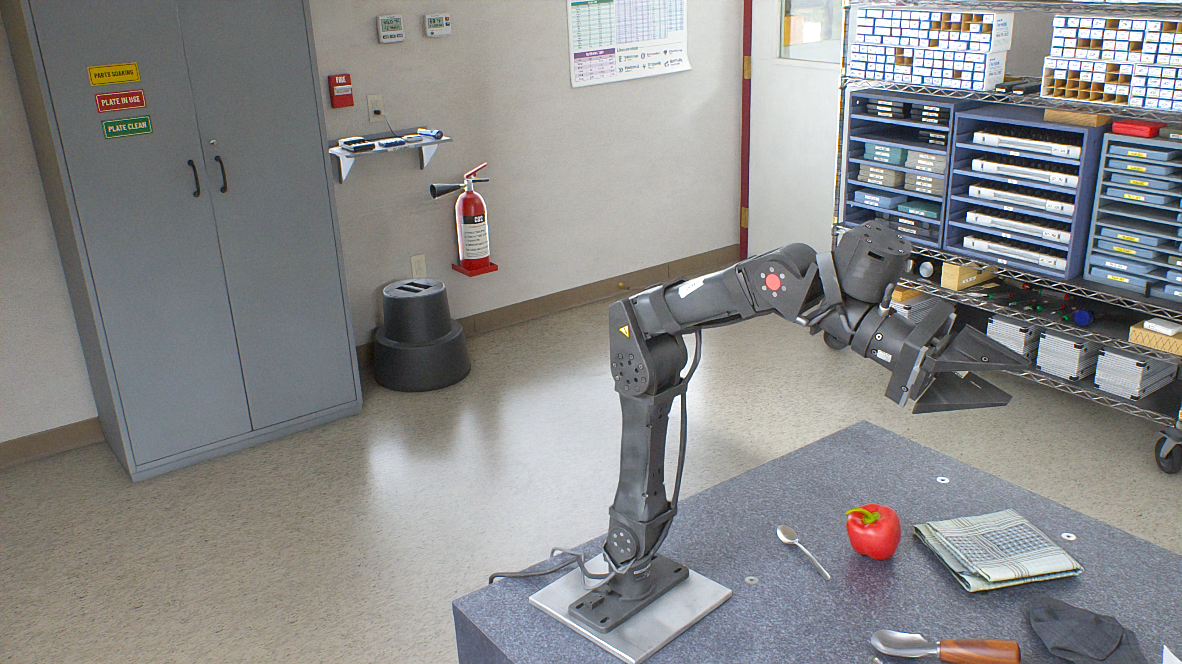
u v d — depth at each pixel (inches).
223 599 117.25
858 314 41.90
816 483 69.25
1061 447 143.38
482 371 176.25
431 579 119.40
